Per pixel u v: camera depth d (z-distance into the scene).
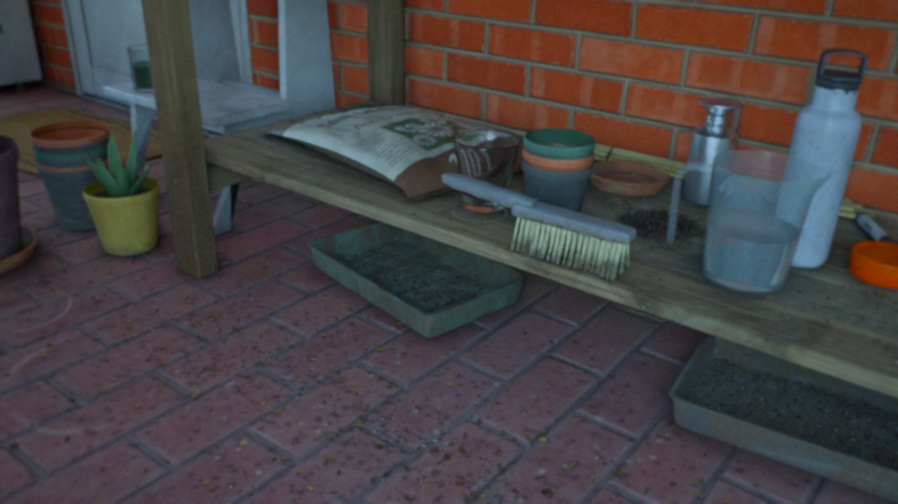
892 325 0.855
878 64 1.145
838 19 1.161
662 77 1.355
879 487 0.934
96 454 0.975
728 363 1.204
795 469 0.988
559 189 1.035
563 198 1.043
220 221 1.607
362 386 1.127
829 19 1.169
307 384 1.127
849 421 1.077
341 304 1.350
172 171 1.356
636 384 1.153
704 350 1.167
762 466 0.991
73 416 1.043
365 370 1.166
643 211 1.131
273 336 1.248
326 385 1.127
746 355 1.196
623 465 0.985
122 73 2.450
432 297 1.377
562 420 1.067
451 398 1.106
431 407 1.085
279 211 1.739
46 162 1.525
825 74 0.903
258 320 1.296
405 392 1.116
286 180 1.242
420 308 1.338
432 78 1.676
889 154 1.174
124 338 1.229
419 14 1.638
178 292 1.374
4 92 2.662
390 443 1.014
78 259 1.484
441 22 1.609
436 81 1.672
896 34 1.119
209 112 1.538
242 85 1.866
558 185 1.032
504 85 1.563
